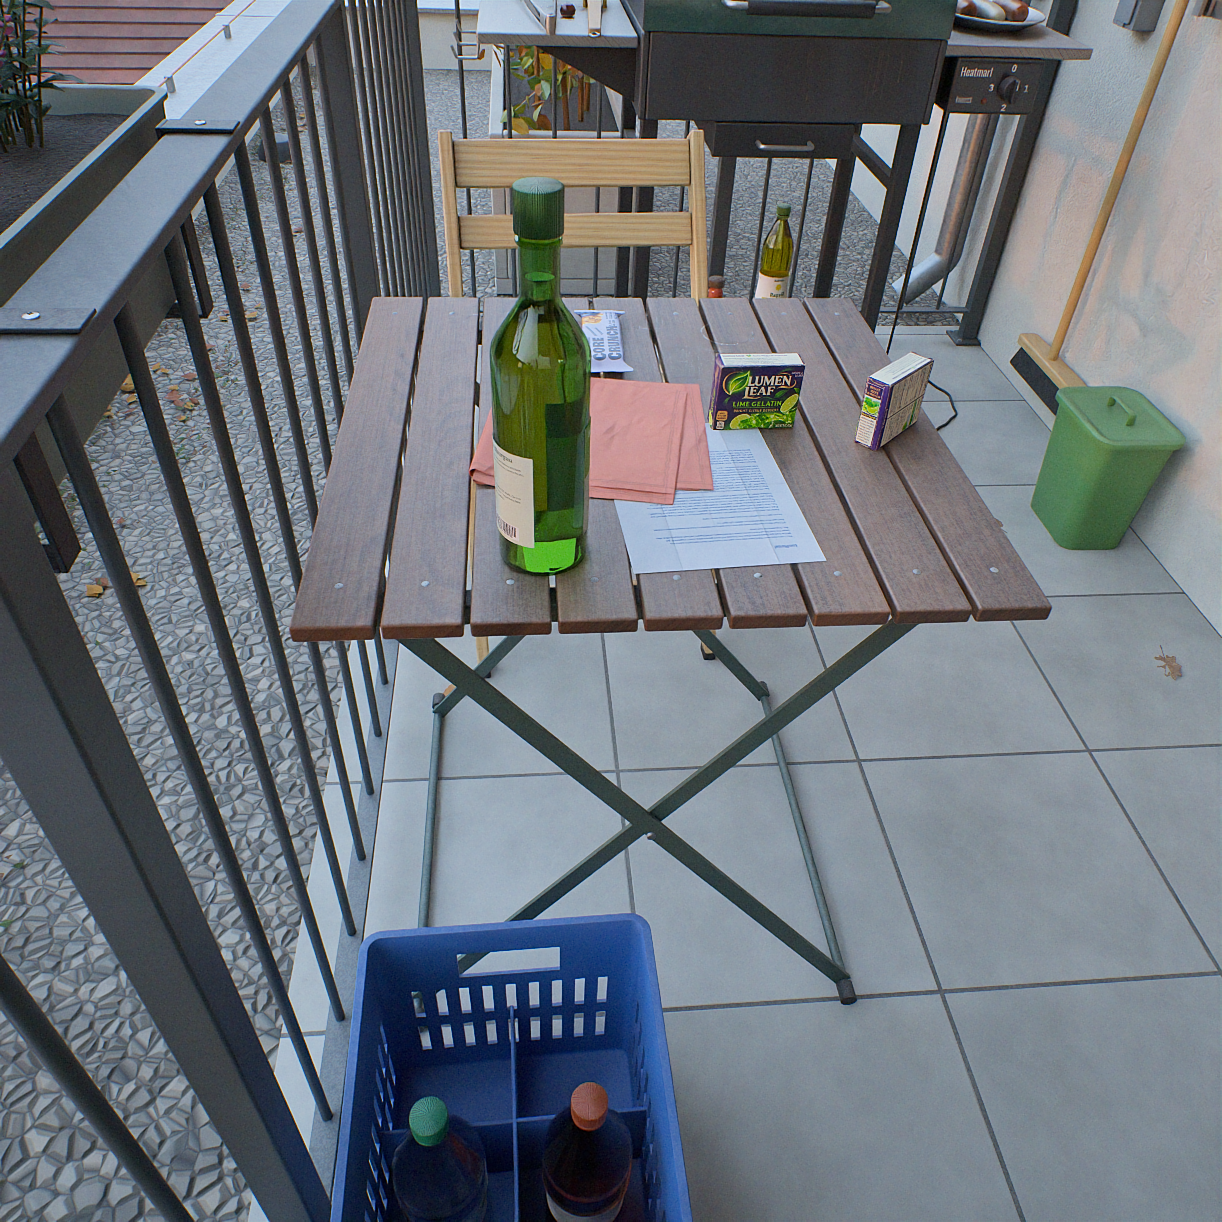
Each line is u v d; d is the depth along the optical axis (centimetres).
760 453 95.3
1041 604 79.3
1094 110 222.5
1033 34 187.0
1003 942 134.5
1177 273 196.0
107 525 52.9
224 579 187.6
